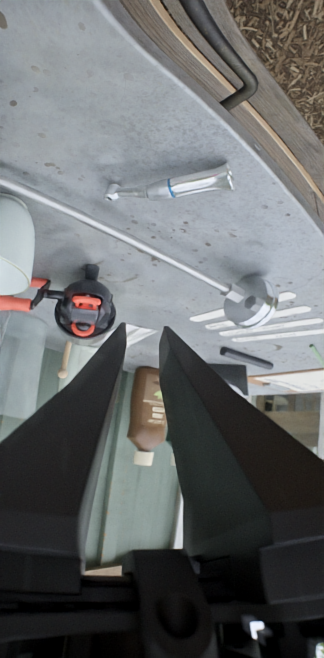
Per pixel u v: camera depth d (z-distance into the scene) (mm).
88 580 55
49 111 159
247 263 309
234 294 305
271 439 67
